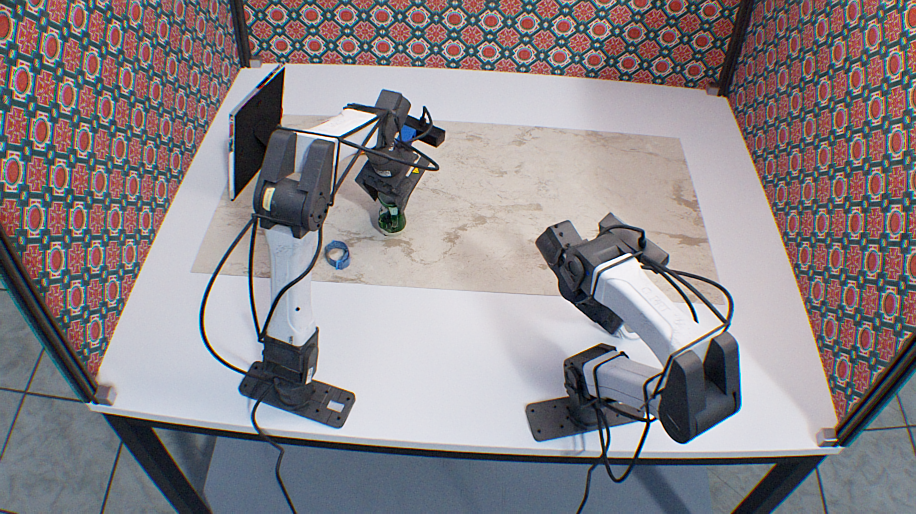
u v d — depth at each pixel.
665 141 1.671
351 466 1.765
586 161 1.602
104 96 1.125
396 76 1.833
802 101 1.353
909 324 0.929
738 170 1.610
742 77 1.710
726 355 0.783
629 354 1.231
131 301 1.276
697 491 1.725
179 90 1.458
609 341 1.250
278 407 1.130
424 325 1.265
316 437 1.116
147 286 1.304
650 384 0.882
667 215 1.485
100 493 1.882
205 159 1.578
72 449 1.975
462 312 1.288
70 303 1.060
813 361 1.221
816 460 1.146
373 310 1.285
